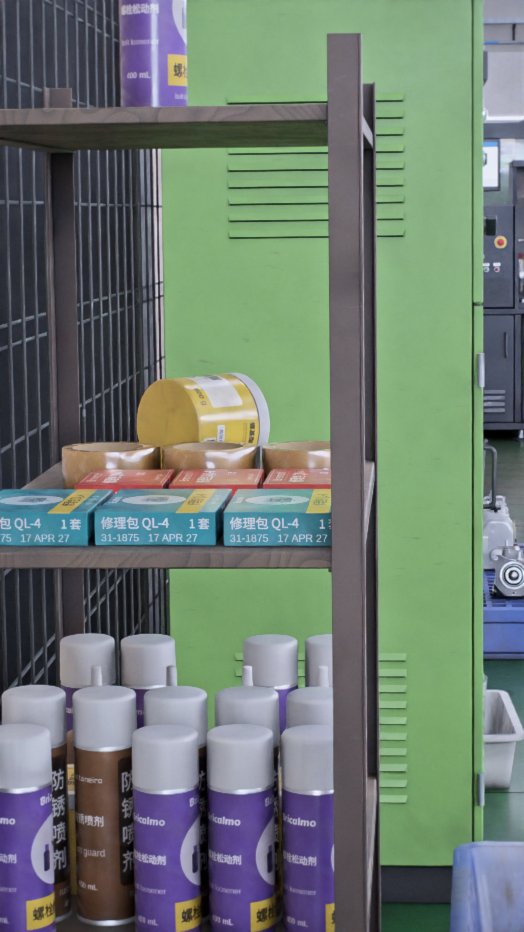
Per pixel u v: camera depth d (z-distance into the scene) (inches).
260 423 93.20
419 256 144.36
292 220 144.54
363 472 71.21
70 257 98.55
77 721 78.87
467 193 143.58
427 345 145.10
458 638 147.57
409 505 146.62
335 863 73.03
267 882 75.76
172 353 146.46
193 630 148.88
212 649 148.95
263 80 143.60
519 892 92.03
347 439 71.10
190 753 75.26
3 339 181.65
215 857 75.63
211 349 146.22
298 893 75.29
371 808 94.61
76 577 100.49
